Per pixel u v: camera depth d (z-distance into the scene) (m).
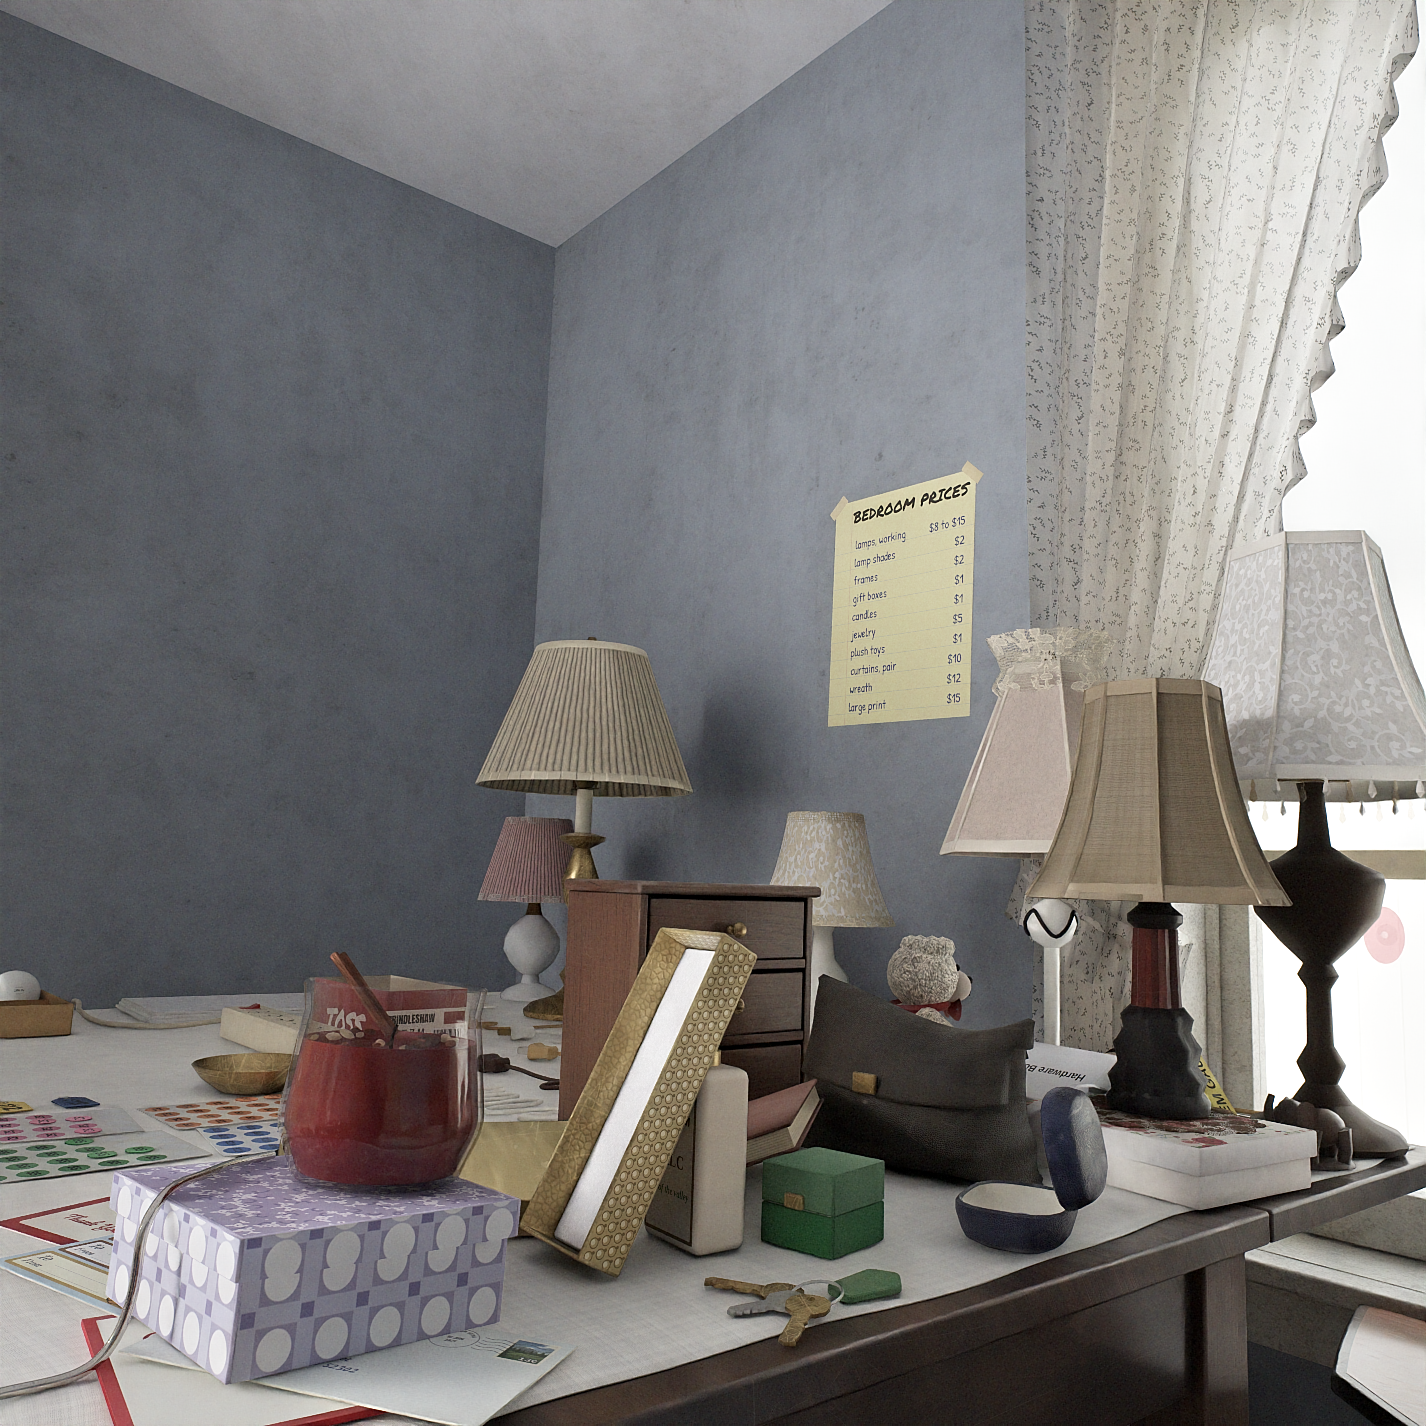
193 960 2.101
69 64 2.087
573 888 0.991
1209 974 1.432
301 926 2.228
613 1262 0.609
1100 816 0.904
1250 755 0.986
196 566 2.158
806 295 2.023
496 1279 0.542
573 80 2.154
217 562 2.183
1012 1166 0.818
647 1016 0.710
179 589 2.136
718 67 2.107
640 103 2.211
